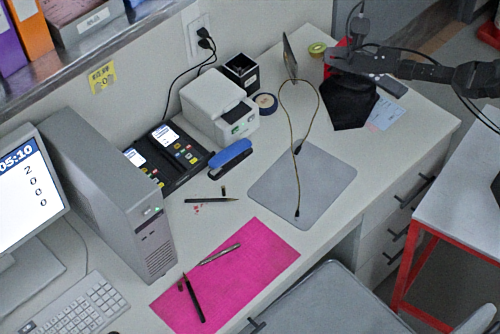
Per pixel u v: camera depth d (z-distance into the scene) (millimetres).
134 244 1617
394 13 2881
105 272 1804
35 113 1711
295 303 2011
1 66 1238
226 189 1945
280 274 1783
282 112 2104
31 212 1684
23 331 1694
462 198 1928
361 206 1896
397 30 2989
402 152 1999
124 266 1813
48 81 1261
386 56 1778
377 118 2073
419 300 2511
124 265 1815
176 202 1925
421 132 2040
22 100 1243
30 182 1623
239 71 2035
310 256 1814
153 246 1672
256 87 2147
